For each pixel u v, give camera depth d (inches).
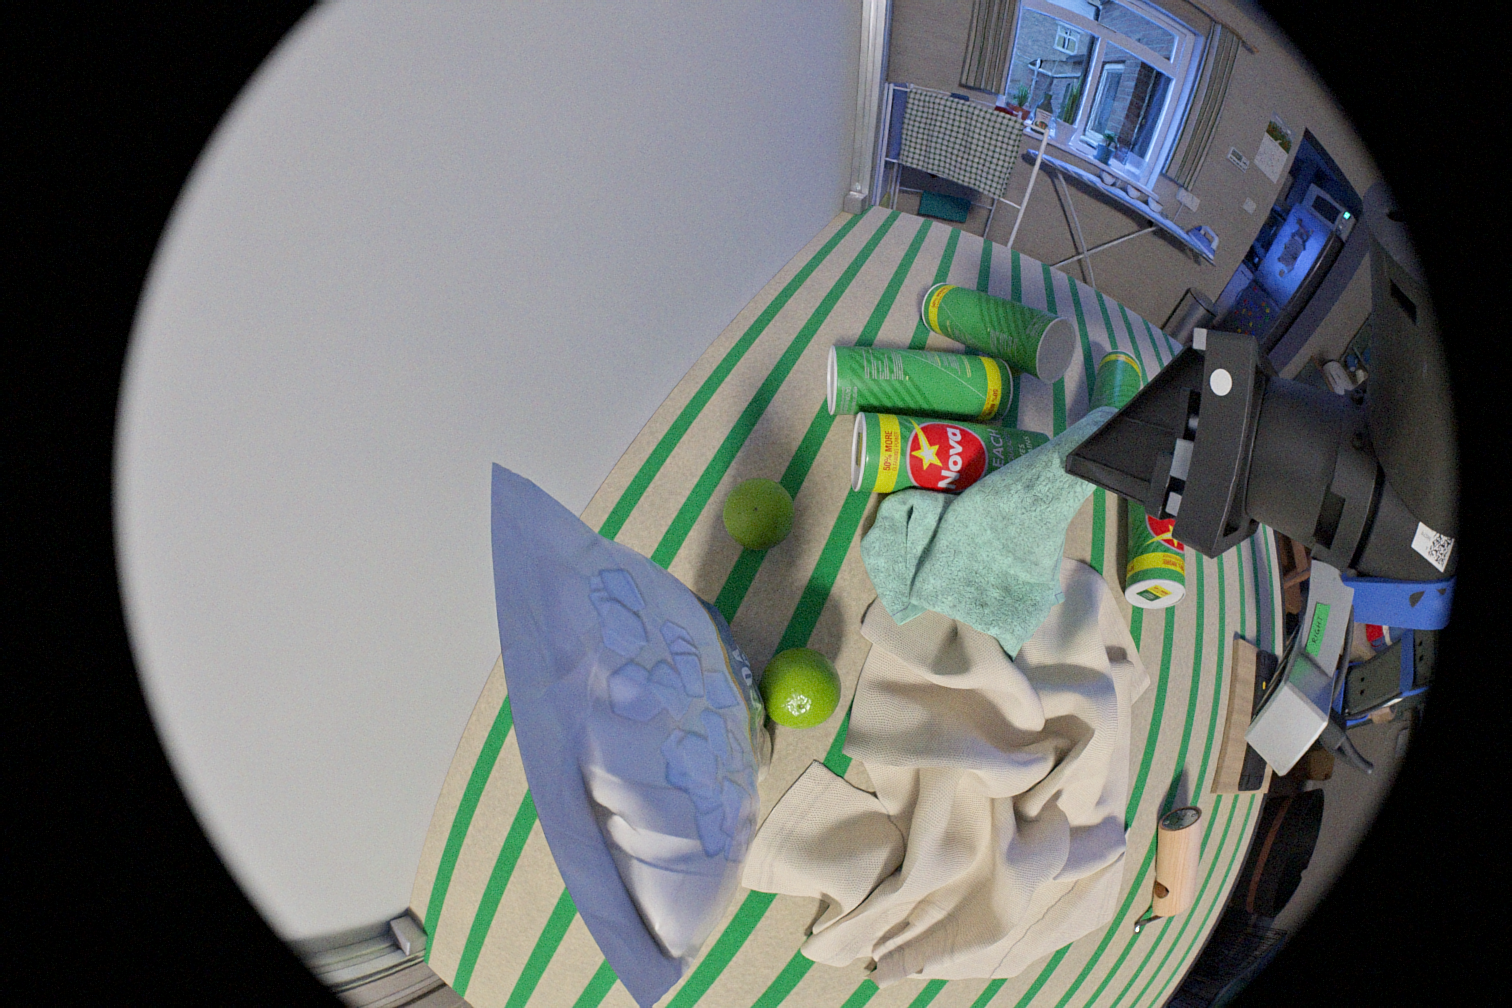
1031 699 8.27
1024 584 9.64
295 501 3.12
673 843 2.53
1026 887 4.88
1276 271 34.56
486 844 6.76
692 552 12.27
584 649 3.39
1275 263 33.96
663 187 9.52
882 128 39.62
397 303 4.30
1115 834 6.15
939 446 11.08
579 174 6.71
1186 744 7.50
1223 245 35.62
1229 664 8.58
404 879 4.17
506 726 9.16
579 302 9.09
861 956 5.64
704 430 14.56
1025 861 5.54
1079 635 9.10
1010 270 21.30
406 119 2.17
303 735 2.60
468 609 8.66
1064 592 11.00
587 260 8.58
